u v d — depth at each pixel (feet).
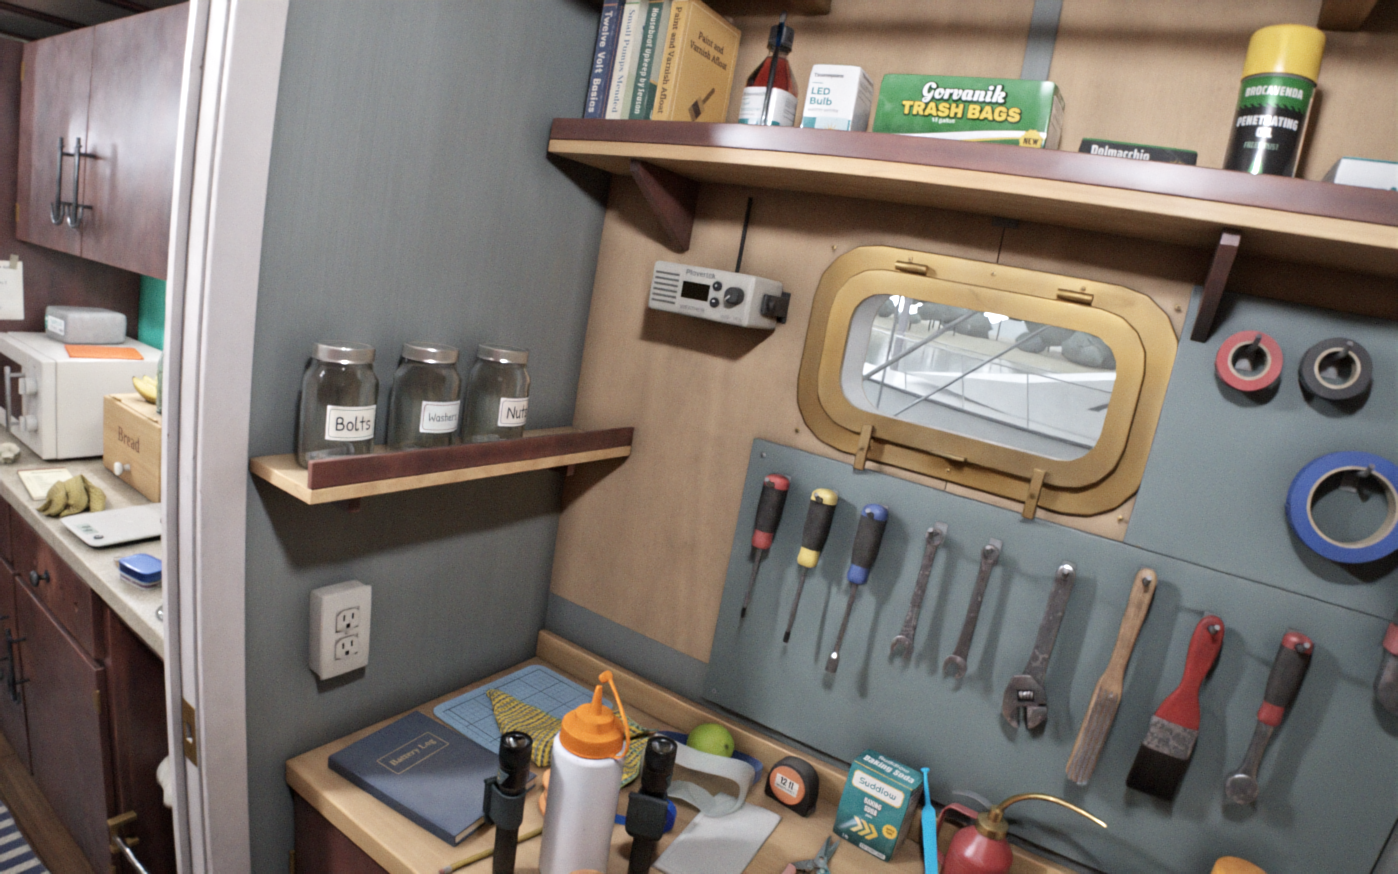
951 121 2.521
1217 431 2.529
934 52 2.954
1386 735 2.309
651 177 3.258
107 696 4.434
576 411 4.104
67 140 5.098
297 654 2.978
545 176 3.465
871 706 3.328
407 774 3.035
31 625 5.035
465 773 3.123
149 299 6.894
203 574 2.511
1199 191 2.074
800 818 3.312
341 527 3.026
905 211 3.094
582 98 3.514
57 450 5.508
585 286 3.917
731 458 3.638
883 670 3.285
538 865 2.760
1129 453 2.711
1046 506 2.889
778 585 3.518
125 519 4.689
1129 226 2.442
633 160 3.183
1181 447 2.597
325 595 2.950
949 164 2.453
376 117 2.662
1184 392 2.576
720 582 3.733
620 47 3.166
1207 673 2.604
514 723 3.561
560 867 2.633
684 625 3.869
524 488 3.933
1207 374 2.530
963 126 2.500
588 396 4.052
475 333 3.378
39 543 4.707
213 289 2.302
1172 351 2.601
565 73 3.377
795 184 3.111
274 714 2.943
